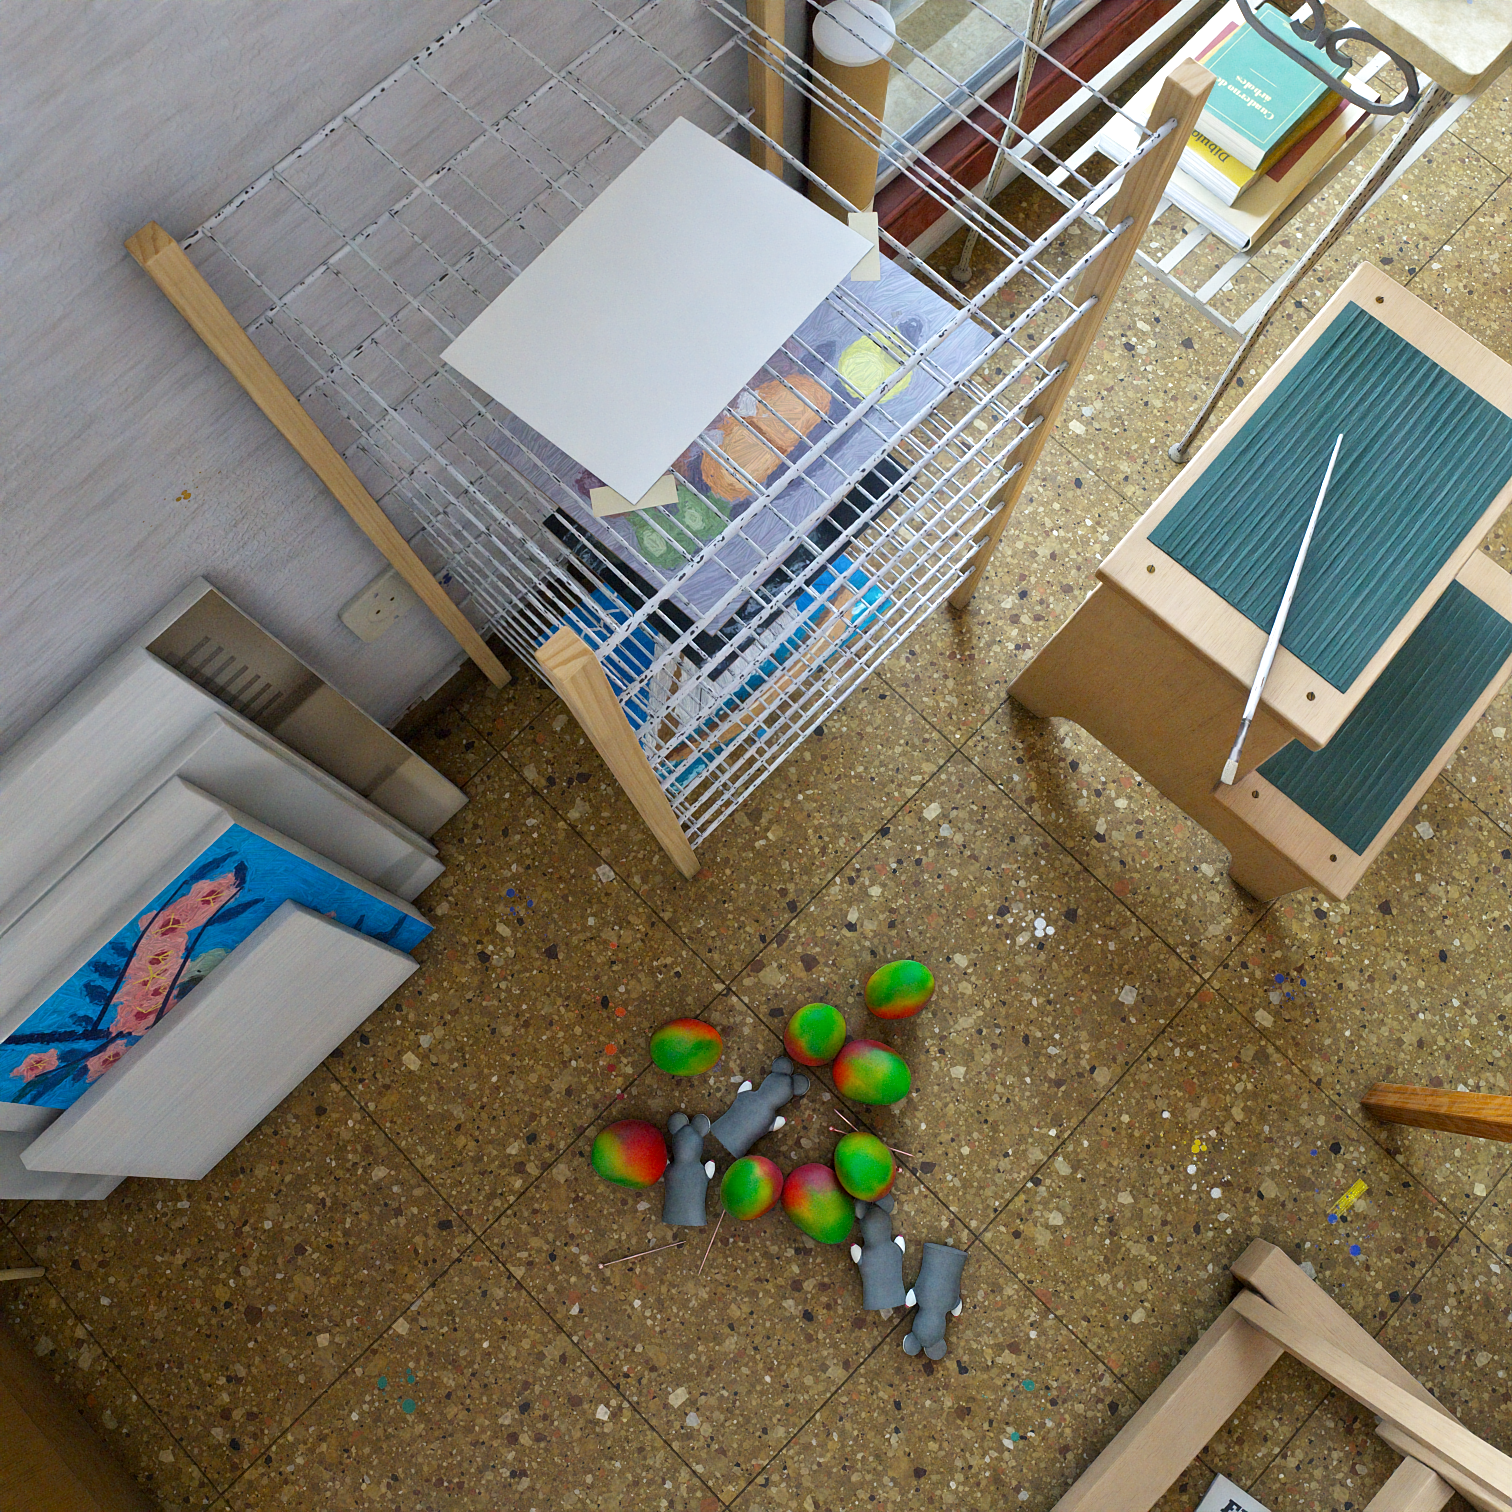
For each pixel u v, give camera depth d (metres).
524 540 0.578
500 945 1.344
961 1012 1.320
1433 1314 1.236
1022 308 1.526
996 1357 1.235
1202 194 1.248
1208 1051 1.305
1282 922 1.337
